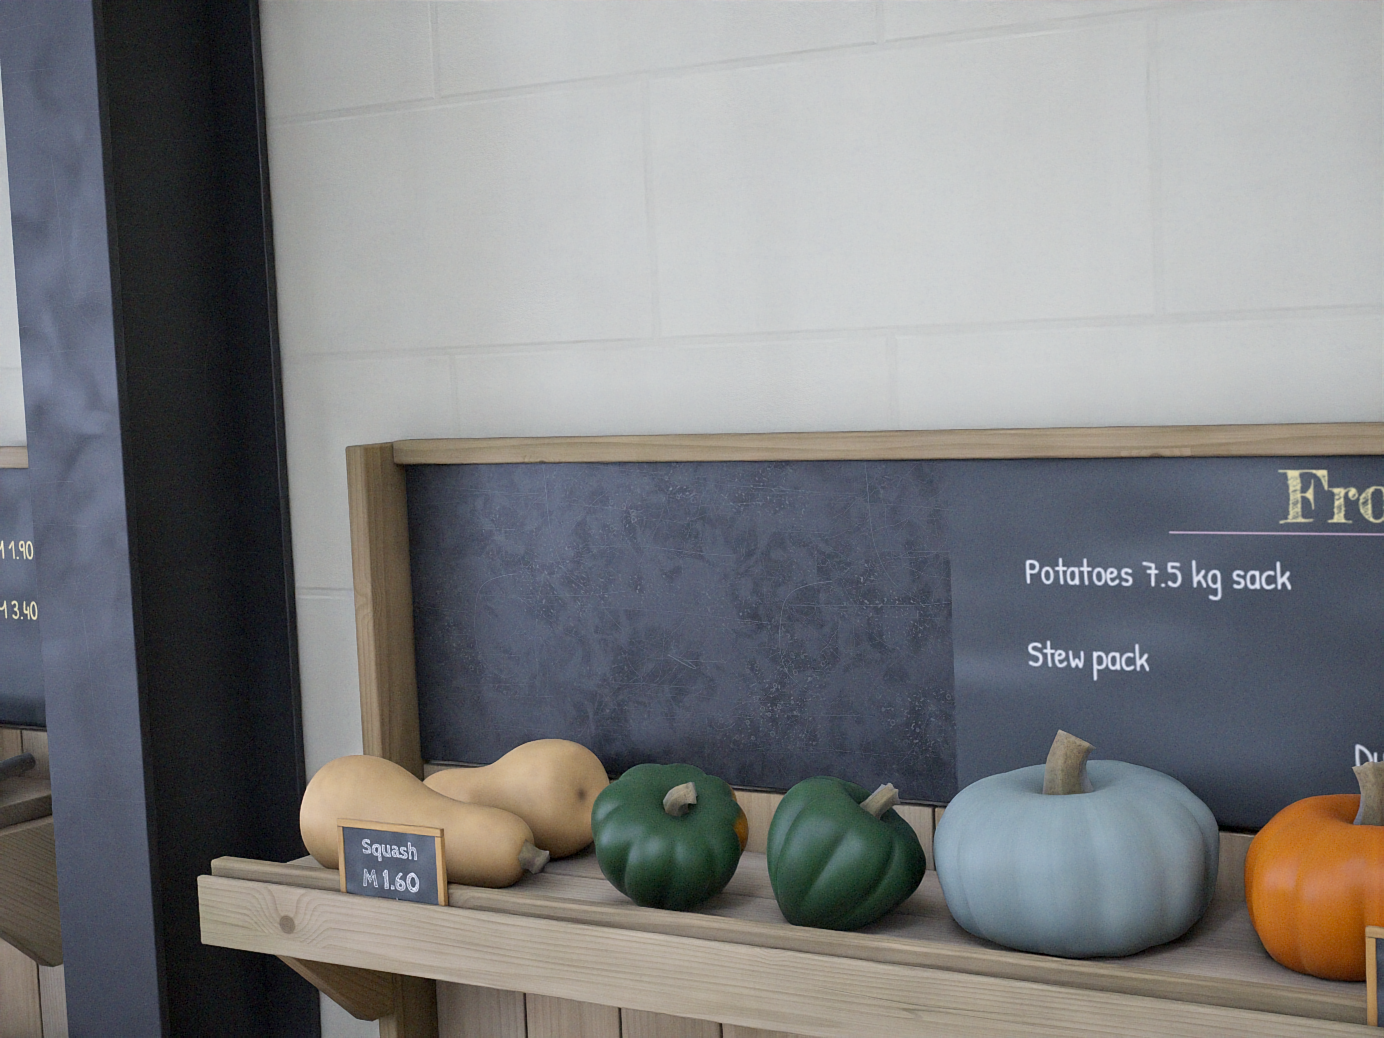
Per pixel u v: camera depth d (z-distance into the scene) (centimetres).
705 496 183.8
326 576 210.2
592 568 190.8
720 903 168.1
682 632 186.3
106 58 199.4
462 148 196.7
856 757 178.3
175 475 206.8
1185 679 162.5
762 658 182.3
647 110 185.7
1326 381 156.9
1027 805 149.4
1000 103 168.4
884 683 176.3
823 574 178.4
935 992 143.6
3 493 230.9
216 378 211.3
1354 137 154.3
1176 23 160.4
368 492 197.3
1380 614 154.3
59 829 202.8
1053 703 168.4
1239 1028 132.5
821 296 178.4
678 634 186.6
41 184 196.1
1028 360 169.1
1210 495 160.2
